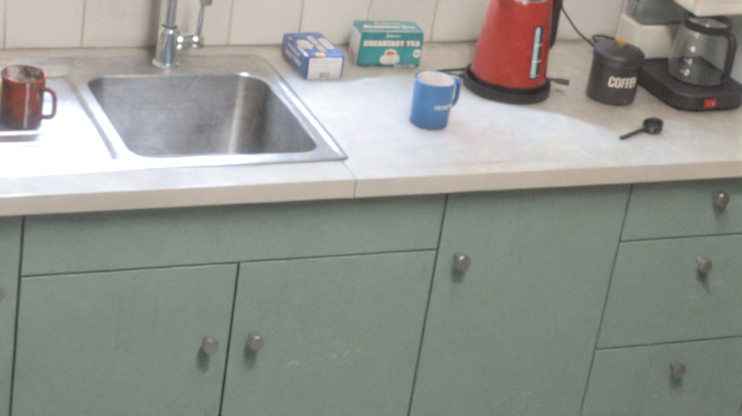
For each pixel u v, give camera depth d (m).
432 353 3.674
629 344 3.860
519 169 3.500
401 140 3.544
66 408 3.410
